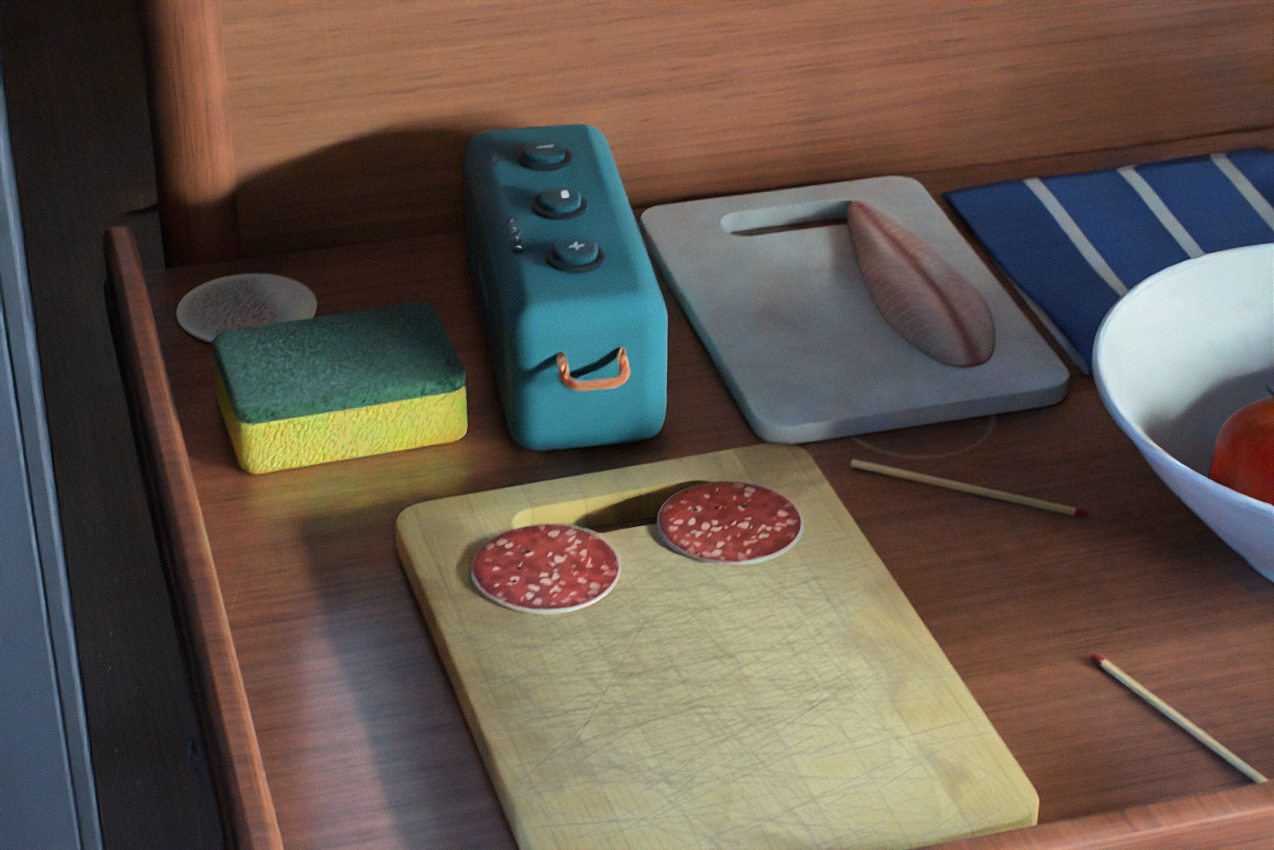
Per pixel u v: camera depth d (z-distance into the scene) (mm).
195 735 1270
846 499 1050
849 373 1111
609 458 1074
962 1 1250
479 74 1202
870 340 1134
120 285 1140
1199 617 985
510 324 1043
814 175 1279
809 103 1257
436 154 1217
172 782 2212
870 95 1264
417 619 982
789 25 1232
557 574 979
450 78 1199
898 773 888
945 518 1039
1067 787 903
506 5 1187
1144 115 1313
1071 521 1038
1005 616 985
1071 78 1290
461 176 1227
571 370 1050
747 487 1029
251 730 889
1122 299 1033
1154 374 1035
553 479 1061
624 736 903
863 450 1080
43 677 755
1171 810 854
